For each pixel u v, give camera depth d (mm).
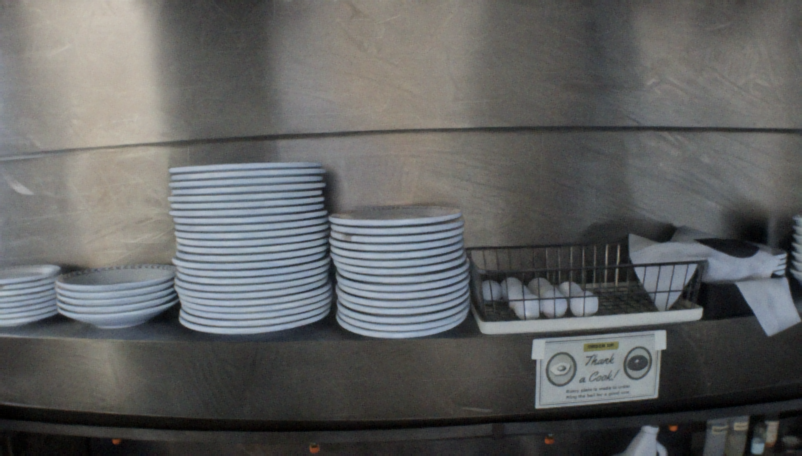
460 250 879
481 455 1593
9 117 1070
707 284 861
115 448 1598
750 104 1065
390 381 863
